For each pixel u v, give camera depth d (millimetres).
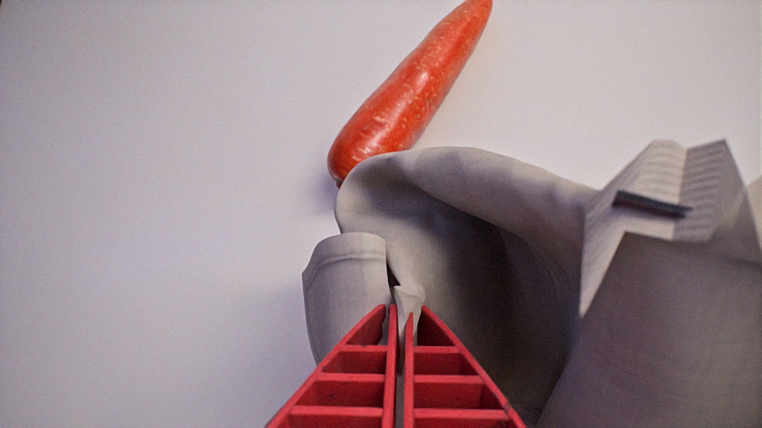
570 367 121
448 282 153
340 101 347
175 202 344
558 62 324
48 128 394
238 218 330
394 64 349
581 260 114
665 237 76
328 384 109
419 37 353
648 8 326
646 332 88
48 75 416
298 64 366
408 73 299
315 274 174
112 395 303
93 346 318
